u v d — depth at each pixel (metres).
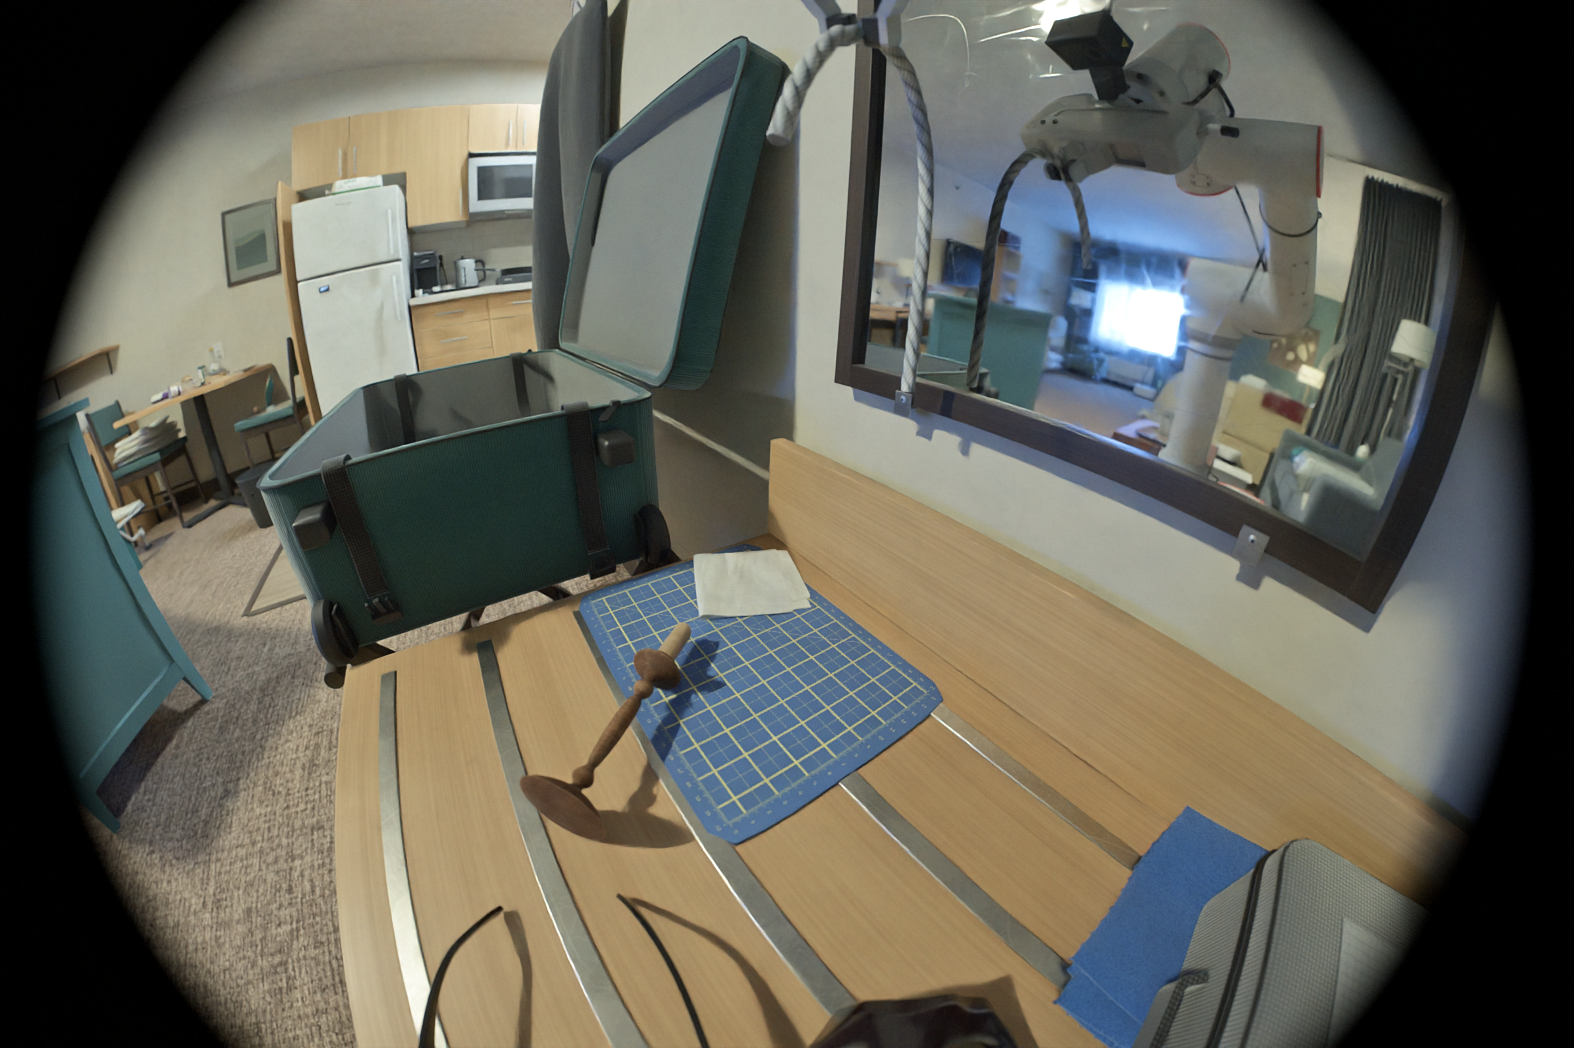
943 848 0.243
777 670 0.377
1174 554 0.244
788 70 0.370
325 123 1.243
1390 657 0.124
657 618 0.426
